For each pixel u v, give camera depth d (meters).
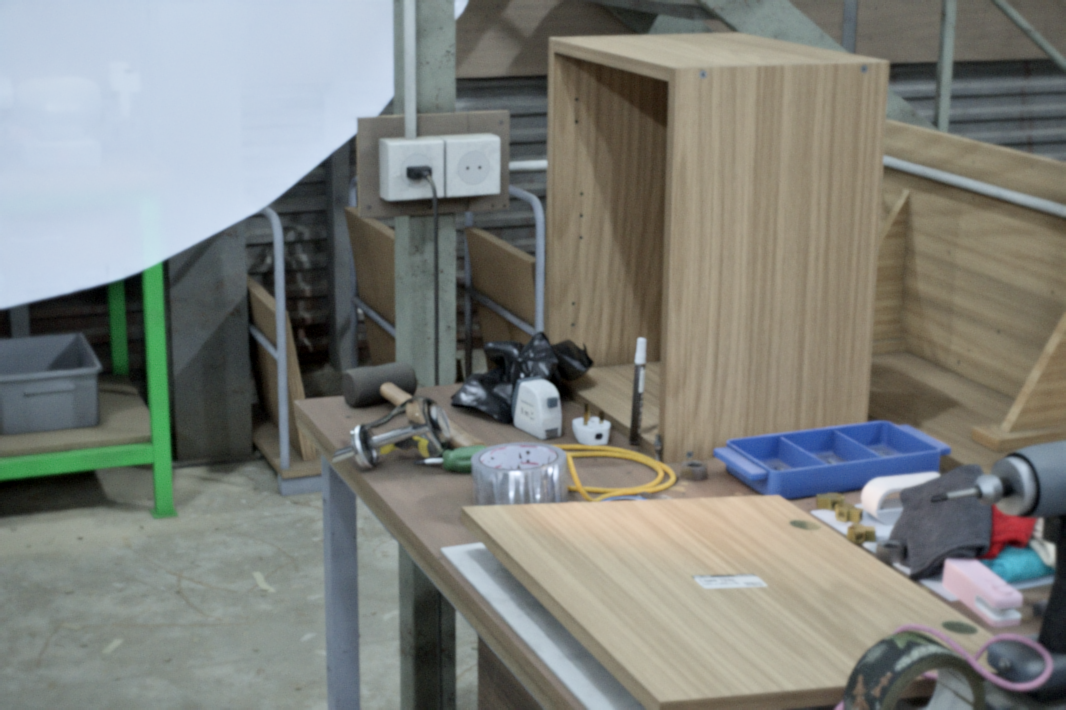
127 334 4.896
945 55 4.575
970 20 5.574
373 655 3.531
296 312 5.083
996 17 5.607
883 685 1.443
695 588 1.738
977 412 2.529
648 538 1.871
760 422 2.272
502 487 2.027
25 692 3.352
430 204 2.634
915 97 5.667
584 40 2.420
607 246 2.554
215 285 4.544
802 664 1.576
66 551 4.044
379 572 3.947
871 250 2.269
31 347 4.533
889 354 2.827
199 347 4.570
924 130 2.744
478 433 2.348
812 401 2.294
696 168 2.144
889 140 2.835
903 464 2.157
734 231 2.186
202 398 4.608
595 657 1.591
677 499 2.012
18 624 3.652
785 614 1.693
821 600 1.739
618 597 1.694
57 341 4.554
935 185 2.728
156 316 4.138
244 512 4.302
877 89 2.212
